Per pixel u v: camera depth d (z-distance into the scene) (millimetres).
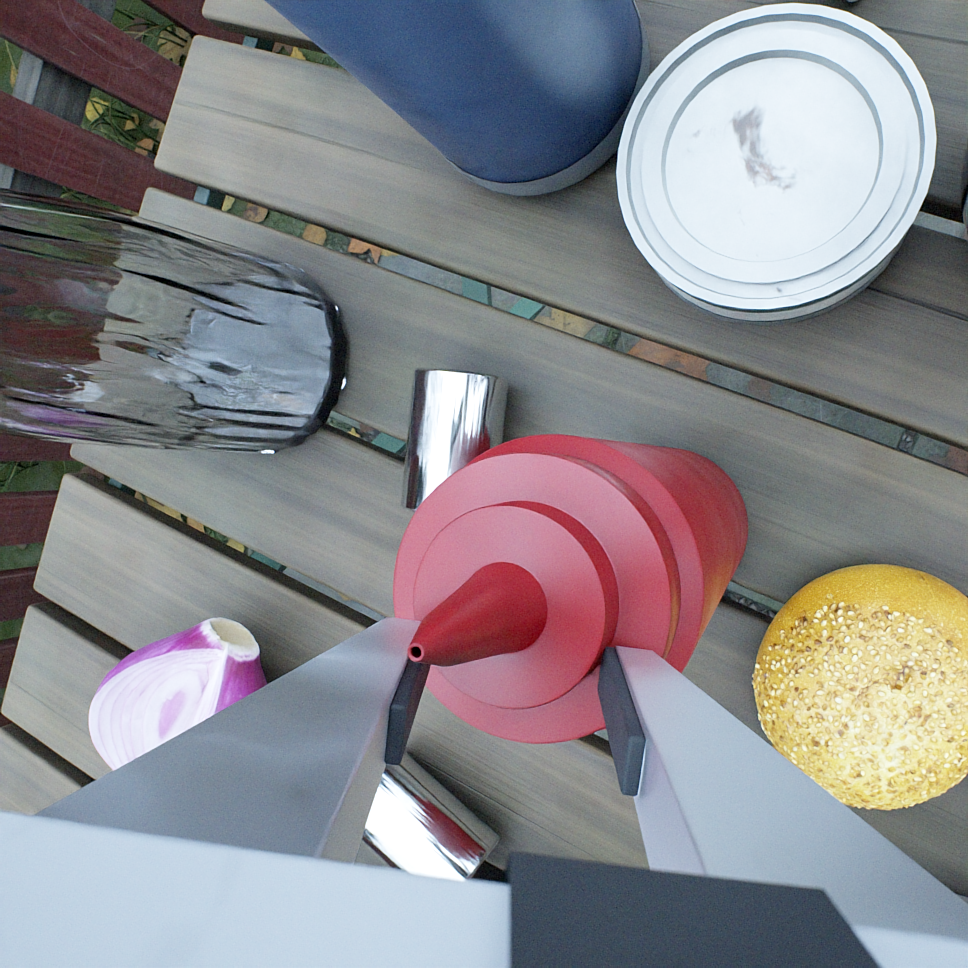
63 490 392
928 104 231
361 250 1141
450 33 187
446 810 302
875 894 66
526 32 200
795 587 280
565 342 305
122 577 381
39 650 401
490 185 290
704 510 170
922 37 261
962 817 264
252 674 314
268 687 95
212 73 356
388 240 329
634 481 143
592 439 149
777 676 257
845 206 242
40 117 884
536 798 314
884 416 270
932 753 236
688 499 157
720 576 172
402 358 328
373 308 332
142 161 1030
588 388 302
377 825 298
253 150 349
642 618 129
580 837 309
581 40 220
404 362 328
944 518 263
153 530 374
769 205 250
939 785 241
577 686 133
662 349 1004
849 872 69
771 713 260
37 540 1117
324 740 83
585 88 239
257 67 347
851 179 242
